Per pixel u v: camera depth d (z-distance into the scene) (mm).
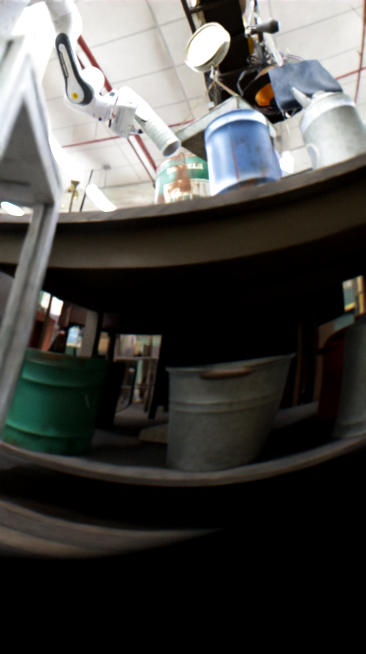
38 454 281
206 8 1691
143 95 4007
